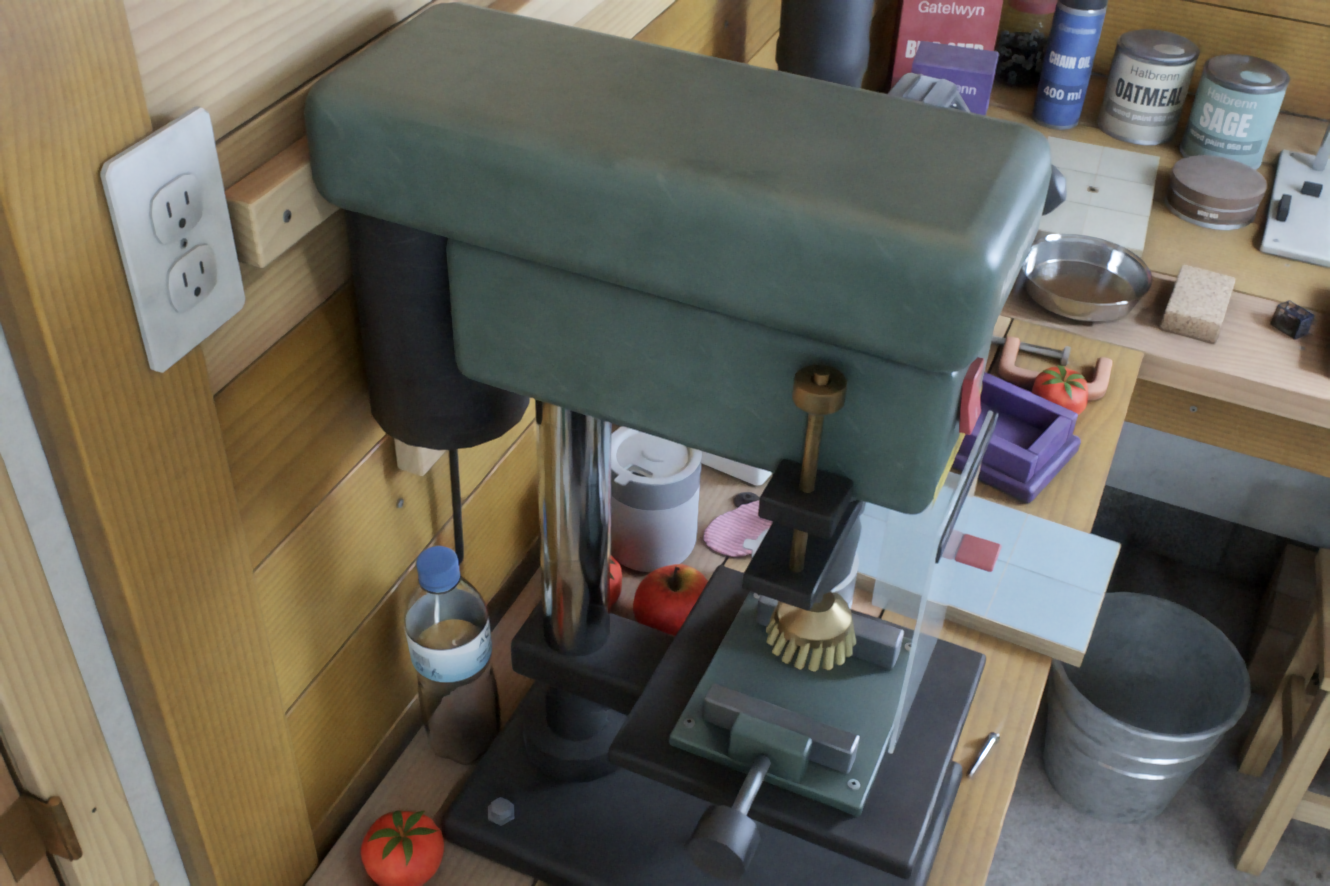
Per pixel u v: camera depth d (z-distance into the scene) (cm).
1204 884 204.1
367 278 78.9
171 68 64.1
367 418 90.4
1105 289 160.2
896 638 91.7
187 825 84.3
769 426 71.1
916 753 88.6
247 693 84.1
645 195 64.3
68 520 68.7
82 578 71.5
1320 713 182.4
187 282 66.7
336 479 88.9
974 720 111.8
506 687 113.0
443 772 106.3
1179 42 188.8
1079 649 115.6
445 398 82.8
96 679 74.9
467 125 67.2
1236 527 248.0
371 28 78.1
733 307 65.9
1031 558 124.0
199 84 66.2
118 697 77.2
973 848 102.4
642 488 116.2
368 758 105.6
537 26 75.9
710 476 134.2
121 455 67.0
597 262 67.6
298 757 94.8
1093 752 202.5
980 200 62.4
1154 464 246.9
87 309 62.0
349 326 85.1
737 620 95.8
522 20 76.5
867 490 70.8
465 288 74.5
